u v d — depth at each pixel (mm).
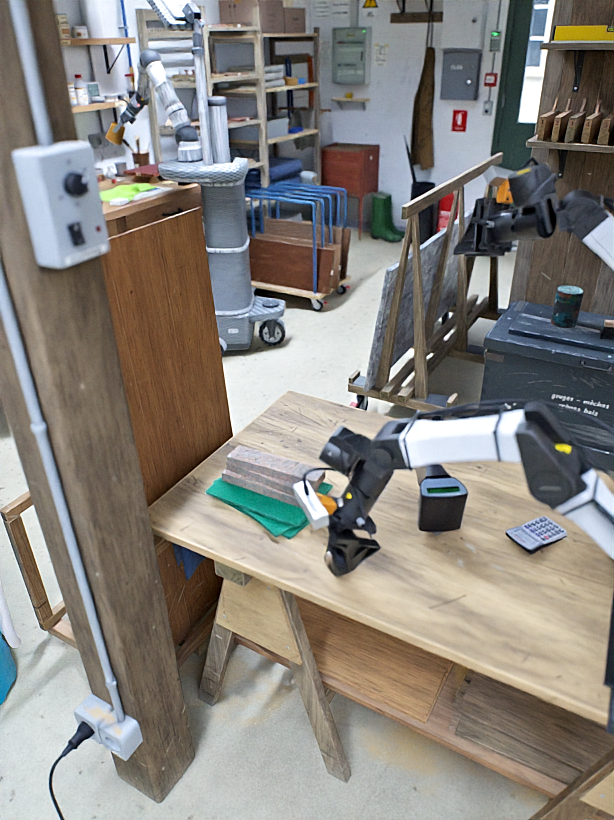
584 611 1071
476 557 1186
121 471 1063
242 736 1617
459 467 1431
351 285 4486
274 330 3564
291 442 1528
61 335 882
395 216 5545
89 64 3417
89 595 1108
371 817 1443
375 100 5172
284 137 4469
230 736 1617
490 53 4601
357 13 4912
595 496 857
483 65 4659
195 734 1623
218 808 1465
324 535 1244
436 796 1481
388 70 5012
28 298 825
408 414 2967
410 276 2724
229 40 4046
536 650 1005
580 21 2307
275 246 4059
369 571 1159
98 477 1017
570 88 2420
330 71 5247
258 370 3377
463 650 1008
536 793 1482
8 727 1645
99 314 934
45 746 1600
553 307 2715
